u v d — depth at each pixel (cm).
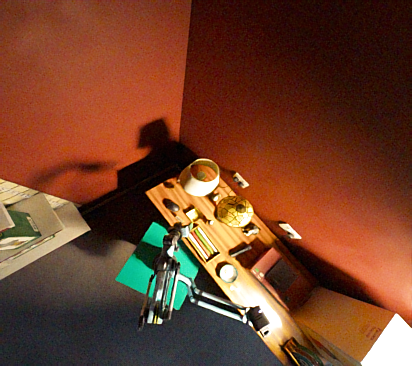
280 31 47.1
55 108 67.1
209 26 62.6
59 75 58.3
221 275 102.1
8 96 55.2
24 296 143.9
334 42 40.3
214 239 111.2
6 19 41.8
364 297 87.9
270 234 117.7
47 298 145.4
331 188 64.4
